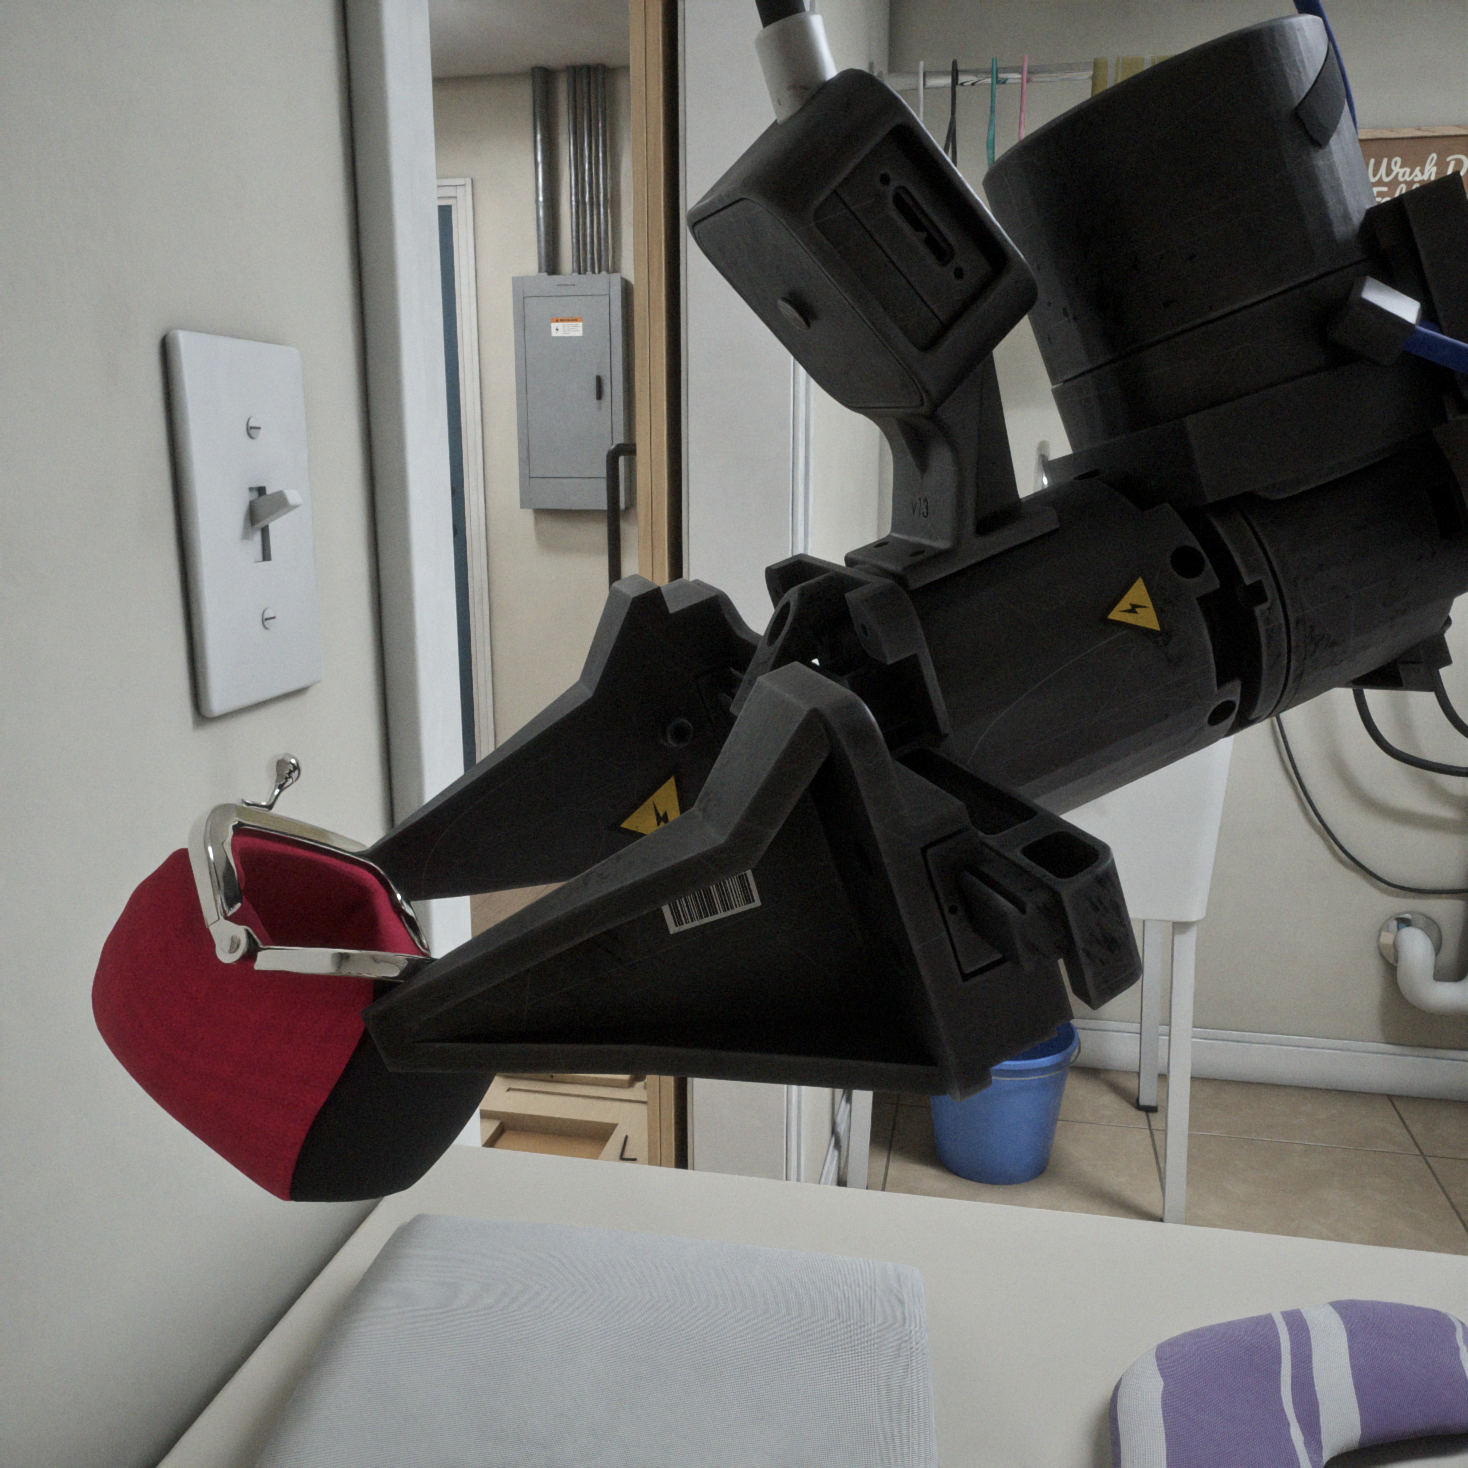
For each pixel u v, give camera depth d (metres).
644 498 1.513
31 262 0.326
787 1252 0.434
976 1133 2.169
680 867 0.177
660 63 1.409
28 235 0.325
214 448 0.395
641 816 0.273
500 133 4.430
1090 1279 0.452
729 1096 1.654
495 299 4.553
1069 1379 0.403
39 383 0.330
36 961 0.338
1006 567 0.221
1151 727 0.224
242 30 0.409
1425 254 0.219
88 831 0.356
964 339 0.202
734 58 1.392
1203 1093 2.508
